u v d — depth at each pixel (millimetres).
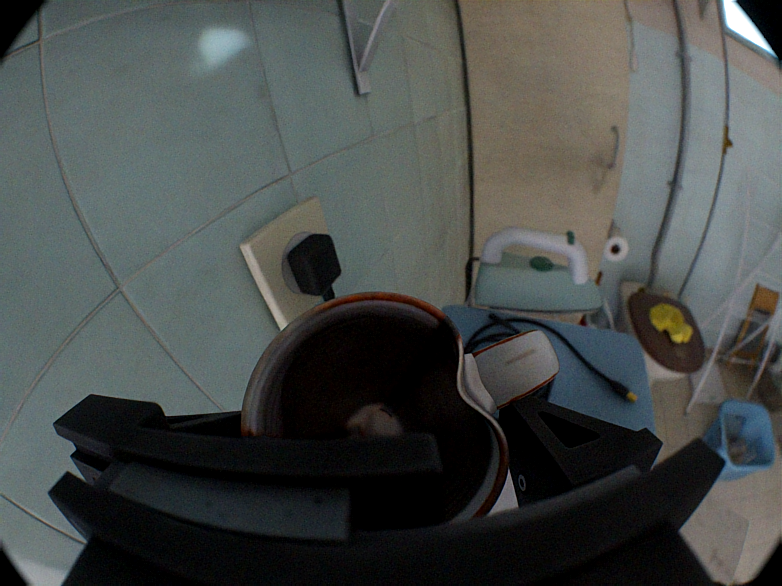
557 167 765
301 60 179
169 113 107
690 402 880
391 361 154
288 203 213
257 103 159
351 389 166
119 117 81
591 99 574
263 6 124
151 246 120
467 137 806
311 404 139
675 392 957
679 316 778
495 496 68
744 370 809
